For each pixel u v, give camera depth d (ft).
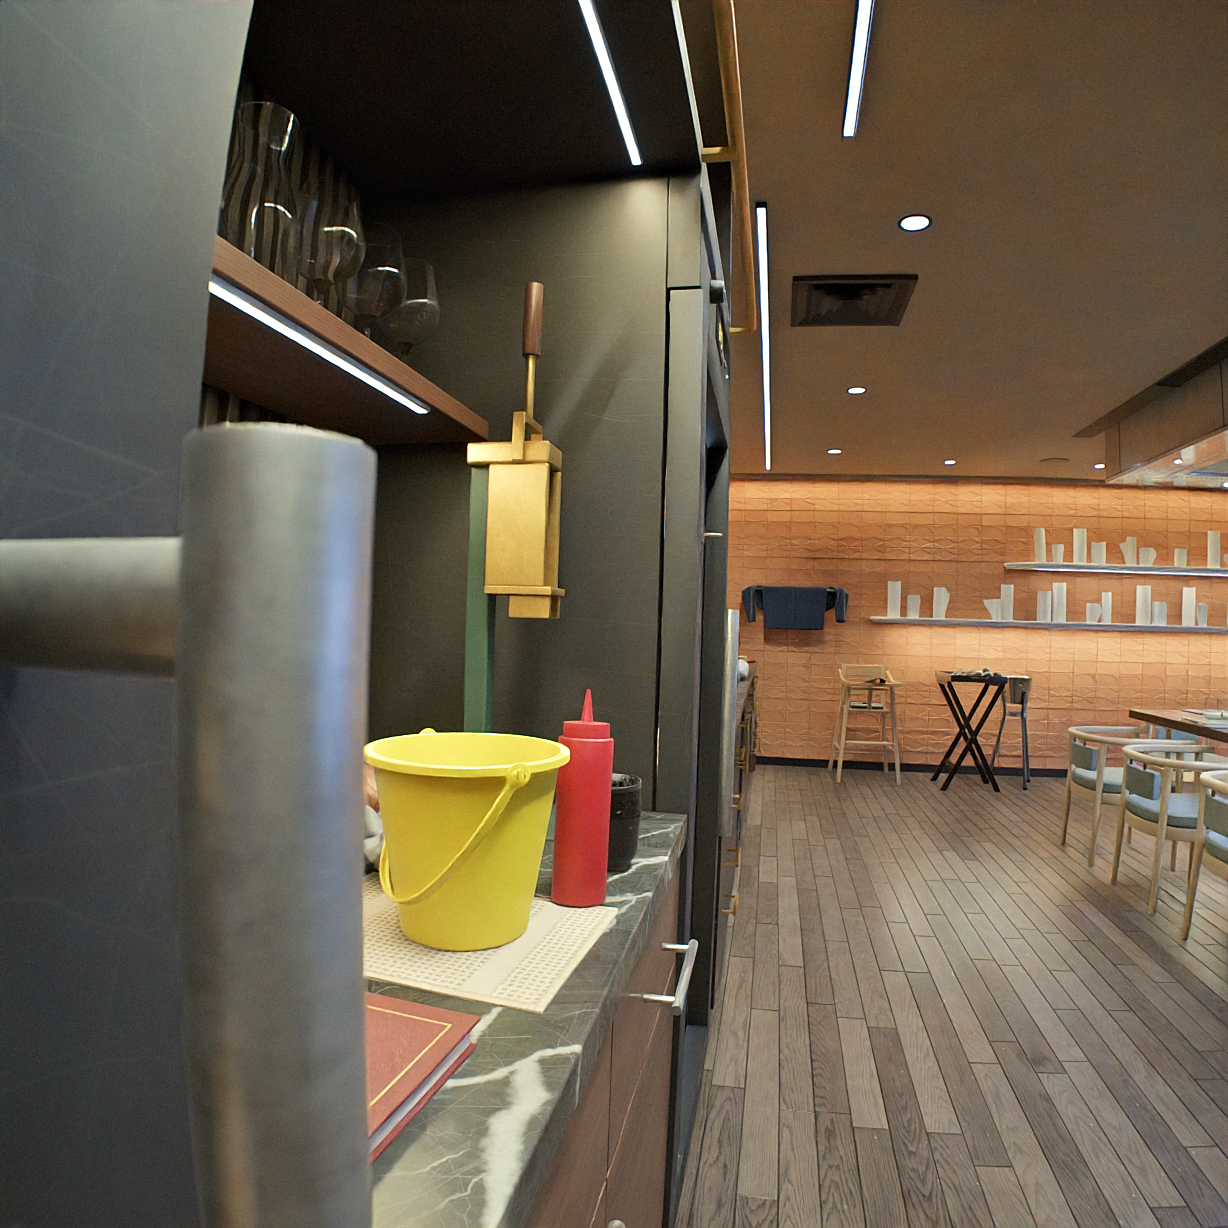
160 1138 0.417
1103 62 4.700
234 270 1.959
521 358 3.879
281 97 3.121
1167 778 9.741
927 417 14.593
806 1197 4.771
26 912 0.339
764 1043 6.876
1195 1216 4.137
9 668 0.334
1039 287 8.543
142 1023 0.412
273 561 0.259
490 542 3.293
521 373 3.877
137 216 0.393
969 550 20.381
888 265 8.374
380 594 4.017
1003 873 11.836
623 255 3.779
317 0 2.540
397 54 2.876
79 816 0.375
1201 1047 6.256
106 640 0.278
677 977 3.676
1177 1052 6.227
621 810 2.733
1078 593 19.758
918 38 4.772
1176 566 18.477
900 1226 4.433
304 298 2.288
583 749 2.418
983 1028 7.011
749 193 7.065
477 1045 1.569
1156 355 10.244
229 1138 0.254
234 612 0.256
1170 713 13.146
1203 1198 4.290
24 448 0.337
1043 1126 5.378
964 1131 5.413
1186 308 8.564
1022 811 16.014
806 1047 6.793
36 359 0.340
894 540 20.797
